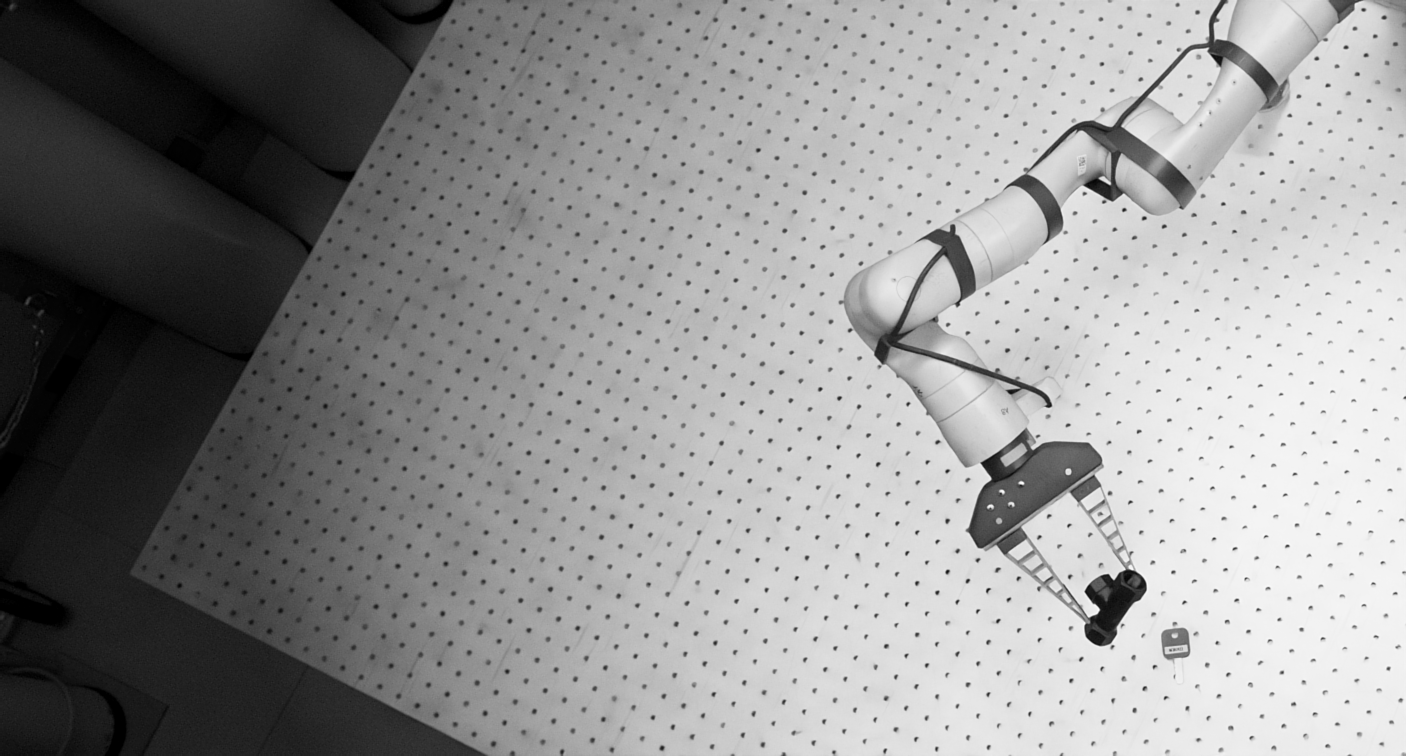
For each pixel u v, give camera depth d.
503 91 2.394
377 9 3.388
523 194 2.359
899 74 2.345
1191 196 2.013
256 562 2.283
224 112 3.202
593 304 2.316
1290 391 2.203
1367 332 2.210
